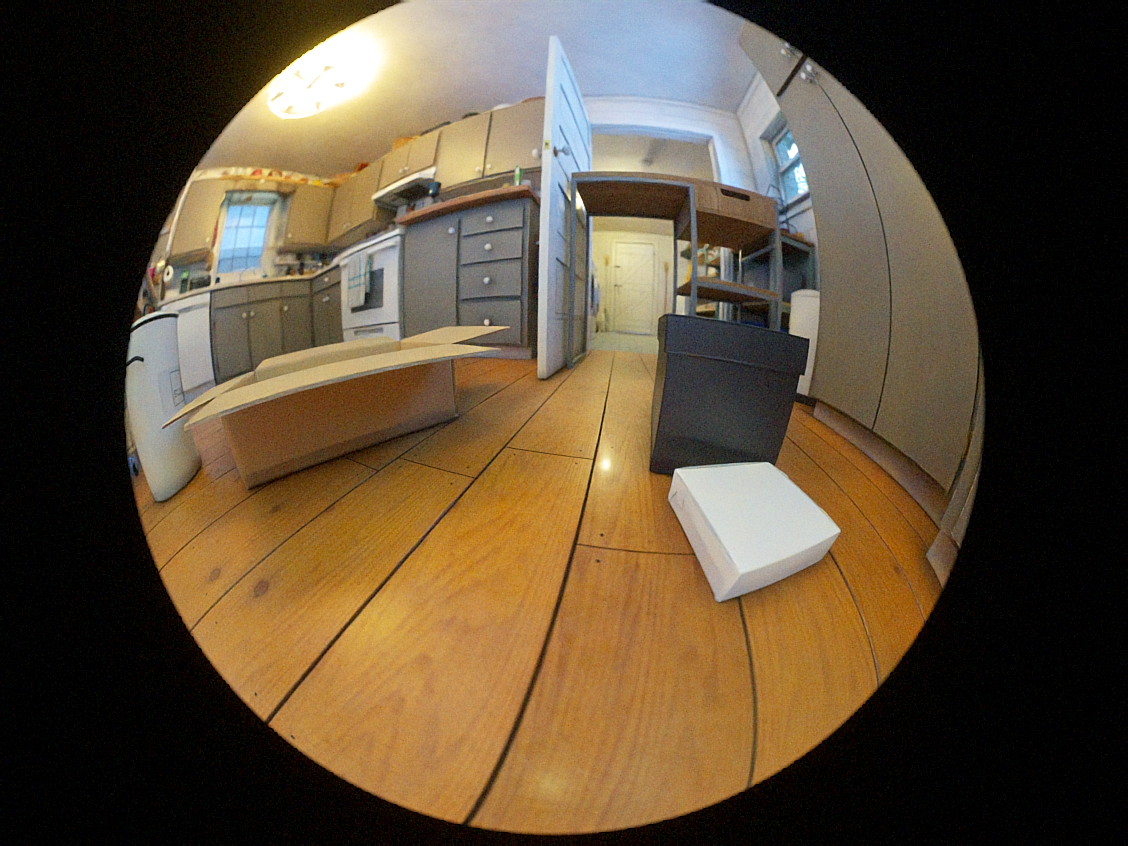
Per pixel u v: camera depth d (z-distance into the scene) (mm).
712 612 166
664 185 887
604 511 327
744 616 150
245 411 227
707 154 1594
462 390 861
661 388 408
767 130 673
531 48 574
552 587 216
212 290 610
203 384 716
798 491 243
